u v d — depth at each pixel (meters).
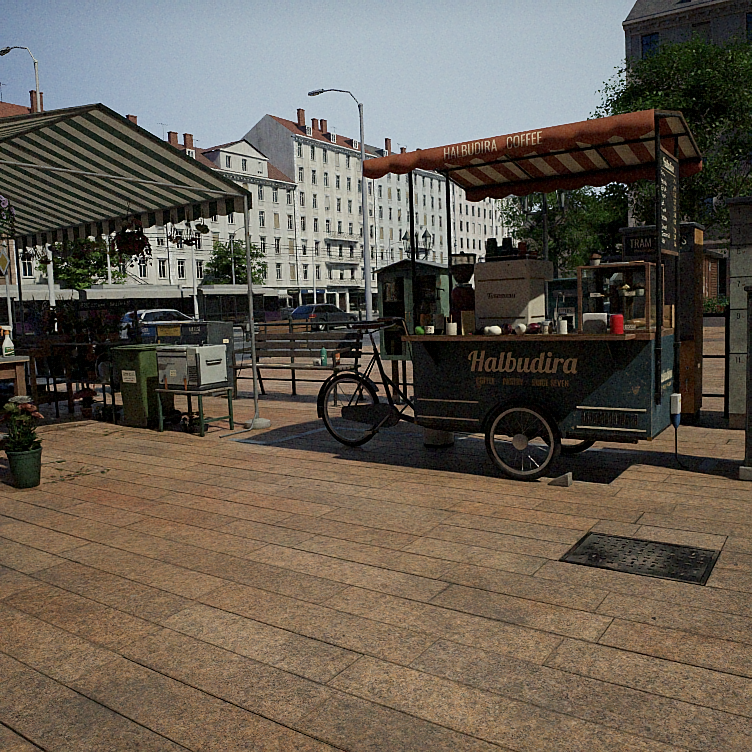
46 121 5.479
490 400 4.487
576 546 3.139
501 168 5.096
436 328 4.683
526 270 4.249
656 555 2.981
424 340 4.419
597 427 4.101
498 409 4.362
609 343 3.858
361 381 5.457
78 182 6.769
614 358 3.950
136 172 6.298
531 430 4.347
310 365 8.383
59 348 8.066
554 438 4.168
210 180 6.323
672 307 4.447
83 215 7.751
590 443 4.922
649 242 6.000
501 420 4.457
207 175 6.223
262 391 9.312
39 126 5.604
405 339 4.500
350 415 5.505
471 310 4.621
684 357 5.924
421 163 4.184
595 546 3.135
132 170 6.264
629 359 3.957
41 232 8.515
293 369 8.296
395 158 4.280
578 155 4.738
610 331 3.800
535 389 4.303
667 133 4.272
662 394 3.965
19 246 8.922
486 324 4.440
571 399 4.178
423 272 7.350
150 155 5.924
